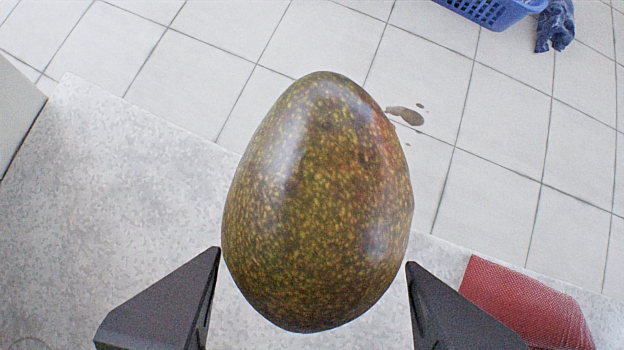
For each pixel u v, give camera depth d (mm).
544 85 1536
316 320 116
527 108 1480
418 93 1463
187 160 385
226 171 384
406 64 1512
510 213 1293
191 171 380
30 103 375
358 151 122
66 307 309
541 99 1505
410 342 327
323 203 114
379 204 117
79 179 364
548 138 1432
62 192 356
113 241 343
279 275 112
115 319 92
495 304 327
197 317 102
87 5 1510
